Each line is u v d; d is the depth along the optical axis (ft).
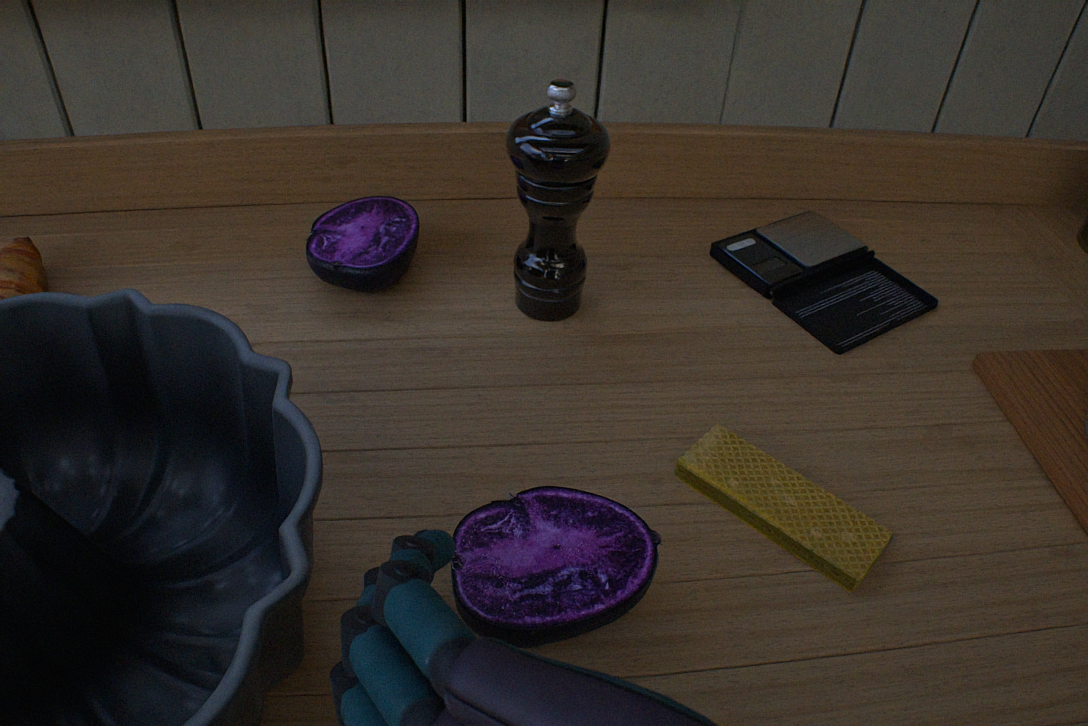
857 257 1.857
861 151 2.018
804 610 1.169
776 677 1.085
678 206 2.046
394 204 1.779
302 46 1.759
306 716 1.016
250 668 0.739
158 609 1.067
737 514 1.292
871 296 1.780
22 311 1.140
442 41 1.787
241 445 1.210
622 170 2.003
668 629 1.140
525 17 1.766
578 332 1.641
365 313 1.660
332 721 1.013
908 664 1.101
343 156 1.903
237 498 1.193
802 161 2.026
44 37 1.670
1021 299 1.816
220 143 1.843
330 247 1.641
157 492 1.230
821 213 2.062
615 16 1.782
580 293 1.659
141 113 1.819
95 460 1.264
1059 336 1.713
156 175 1.879
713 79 1.908
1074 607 1.176
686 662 1.101
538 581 1.065
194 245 1.830
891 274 1.848
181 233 1.868
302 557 0.827
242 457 1.211
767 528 1.259
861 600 1.183
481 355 1.575
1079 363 1.570
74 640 0.932
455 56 1.814
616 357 1.588
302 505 0.878
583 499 1.174
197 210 1.949
